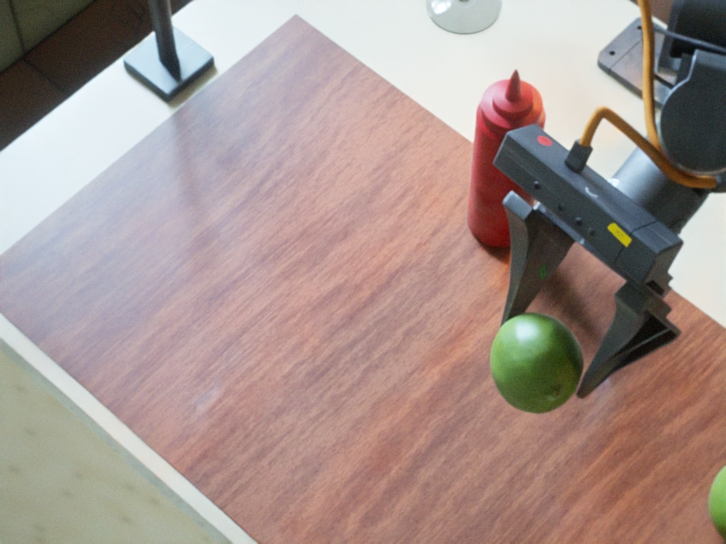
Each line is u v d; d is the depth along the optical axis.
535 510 1.312
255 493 1.320
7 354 0.261
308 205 1.459
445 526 1.305
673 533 1.301
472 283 1.418
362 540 1.299
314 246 1.438
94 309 1.406
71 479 0.237
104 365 1.379
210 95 1.521
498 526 1.305
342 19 1.568
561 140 1.496
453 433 1.346
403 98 1.519
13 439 0.238
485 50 1.548
